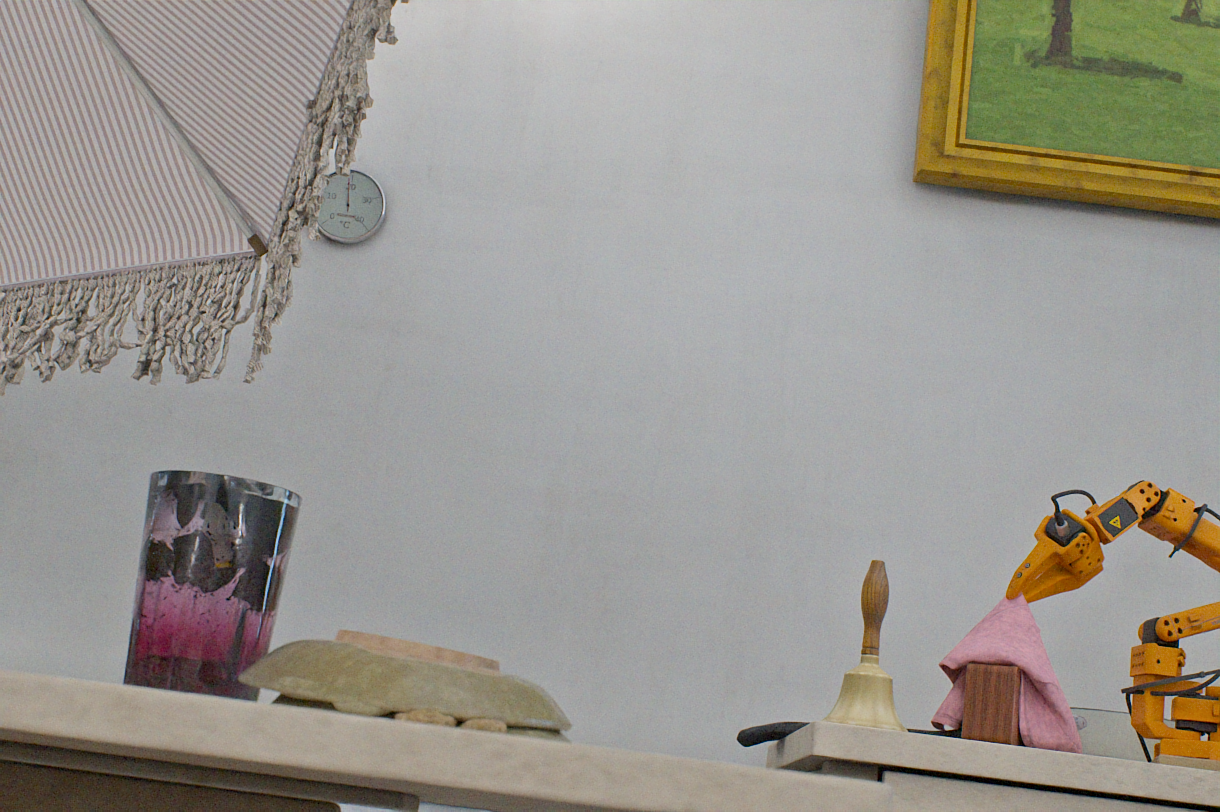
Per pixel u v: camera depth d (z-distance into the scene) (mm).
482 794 622
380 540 2161
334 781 764
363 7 1288
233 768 769
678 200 2257
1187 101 2263
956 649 1721
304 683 767
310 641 793
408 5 2311
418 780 576
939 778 1649
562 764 577
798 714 2120
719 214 2253
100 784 833
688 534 2165
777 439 2191
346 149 1315
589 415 2196
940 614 2147
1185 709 1734
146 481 2175
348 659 766
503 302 2226
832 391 2205
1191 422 2199
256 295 1529
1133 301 2232
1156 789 1633
